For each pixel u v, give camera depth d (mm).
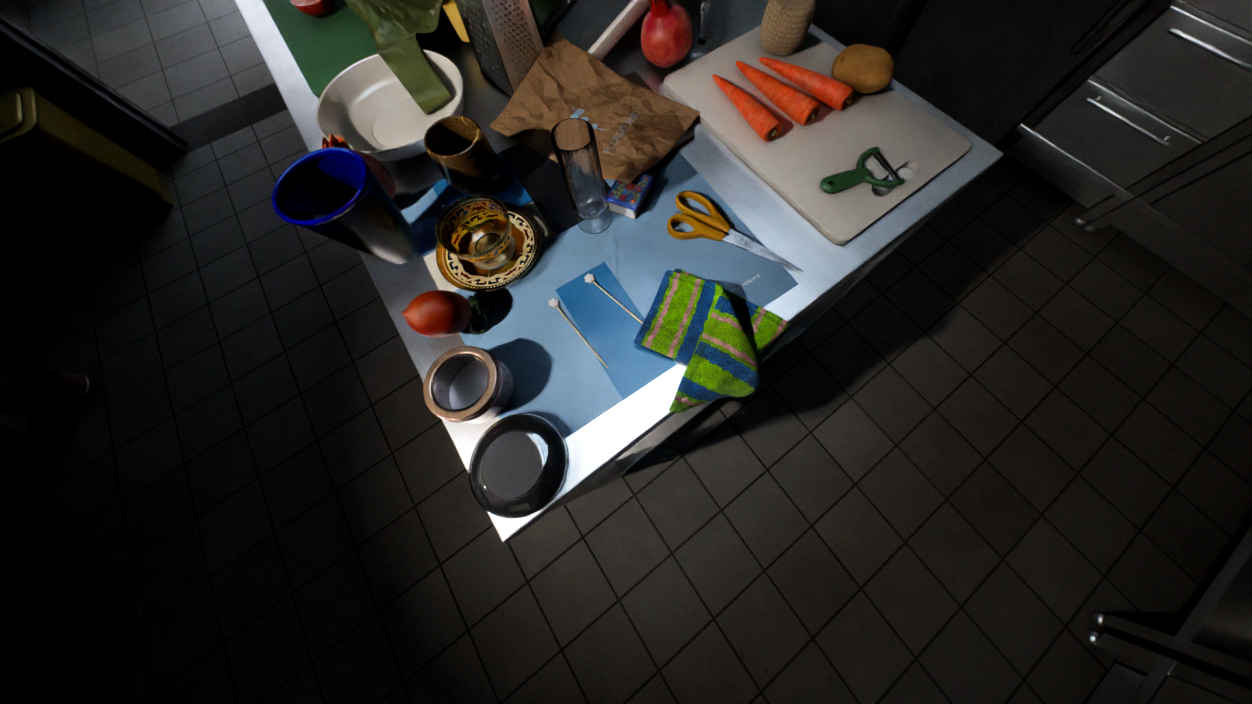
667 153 564
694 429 1269
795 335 1190
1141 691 864
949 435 1242
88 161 1427
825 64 612
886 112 568
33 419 1338
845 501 1176
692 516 1171
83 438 1308
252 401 1343
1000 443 1229
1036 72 1378
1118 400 1271
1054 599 1069
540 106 605
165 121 1900
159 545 1177
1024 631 1043
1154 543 1114
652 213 523
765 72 608
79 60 2103
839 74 569
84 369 1405
